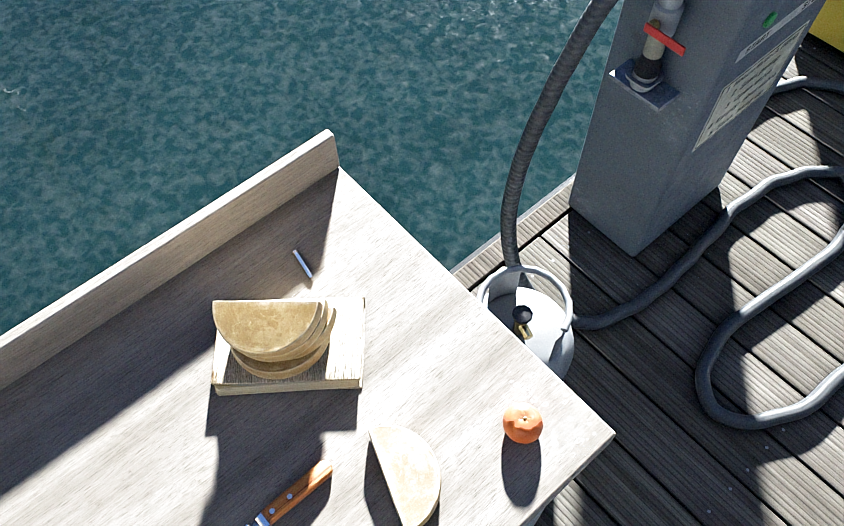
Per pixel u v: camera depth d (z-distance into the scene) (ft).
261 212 3.727
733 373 6.262
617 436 5.997
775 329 6.464
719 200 7.171
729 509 5.703
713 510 5.700
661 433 6.007
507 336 3.417
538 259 6.857
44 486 3.101
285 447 3.166
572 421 3.207
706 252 6.872
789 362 6.307
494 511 3.020
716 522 5.655
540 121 4.671
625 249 6.830
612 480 5.817
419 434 3.186
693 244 6.797
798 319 6.511
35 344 3.257
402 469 3.015
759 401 6.136
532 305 5.243
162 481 3.101
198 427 3.217
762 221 7.041
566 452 3.139
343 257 3.648
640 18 5.011
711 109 5.207
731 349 6.374
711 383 6.230
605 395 6.175
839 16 7.744
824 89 7.808
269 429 3.207
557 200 7.199
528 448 3.149
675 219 6.929
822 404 6.025
